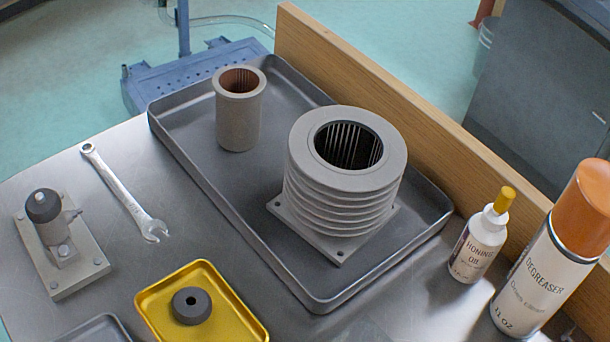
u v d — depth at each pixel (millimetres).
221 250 536
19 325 448
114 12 2356
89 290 488
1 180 1625
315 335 482
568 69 1486
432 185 583
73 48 2146
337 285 518
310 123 521
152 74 1767
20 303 465
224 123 596
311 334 483
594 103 1453
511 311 471
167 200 572
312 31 663
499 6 2359
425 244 564
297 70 697
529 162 1781
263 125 660
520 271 452
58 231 481
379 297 515
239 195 582
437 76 2218
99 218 546
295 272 523
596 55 1370
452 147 560
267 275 522
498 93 1768
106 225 541
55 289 470
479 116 1886
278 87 712
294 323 489
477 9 2698
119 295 489
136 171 595
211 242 541
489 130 1875
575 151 1593
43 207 457
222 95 562
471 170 551
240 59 1868
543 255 415
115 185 572
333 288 515
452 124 561
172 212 562
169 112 659
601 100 1424
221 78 588
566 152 1627
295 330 484
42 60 2079
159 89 1723
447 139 561
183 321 469
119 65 2081
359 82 636
